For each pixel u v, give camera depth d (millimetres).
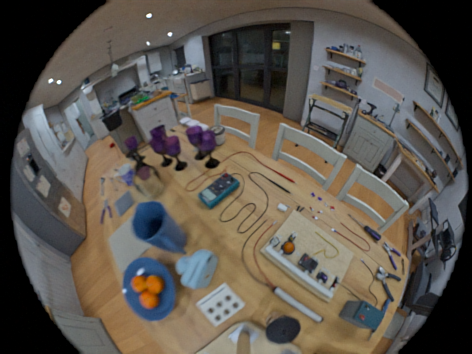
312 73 1558
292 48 1433
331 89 1530
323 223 458
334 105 1291
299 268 360
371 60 688
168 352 179
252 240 442
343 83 1311
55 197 650
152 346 477
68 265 664
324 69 1366
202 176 628
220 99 3599
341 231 428
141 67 2692
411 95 476
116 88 2738
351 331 177
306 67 1586
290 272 356
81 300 492
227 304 314
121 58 1907
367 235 396
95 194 1572
